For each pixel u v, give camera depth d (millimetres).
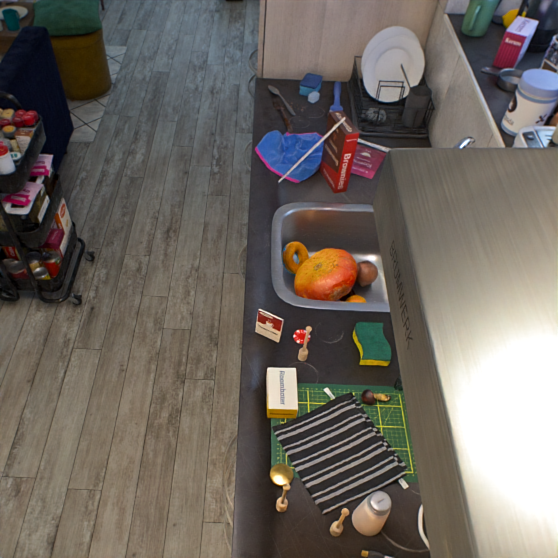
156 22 4201
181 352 2296
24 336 2328
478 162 260
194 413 2120
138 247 2678
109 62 3790
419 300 241
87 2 3211
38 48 2522
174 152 3169
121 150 3168
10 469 1962
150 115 3402
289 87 1848
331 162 1472
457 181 263
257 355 1162
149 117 3388
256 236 1390
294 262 1501
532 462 177
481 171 256
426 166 282
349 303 1257
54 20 3082
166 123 3351
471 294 225
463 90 1425
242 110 3462
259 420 1067
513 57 1370
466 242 240
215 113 3434
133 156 3135
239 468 1005
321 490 976
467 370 208
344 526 944
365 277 1473
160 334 2352
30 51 2463
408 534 939
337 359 1161
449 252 243
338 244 1565
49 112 2679
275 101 1791
